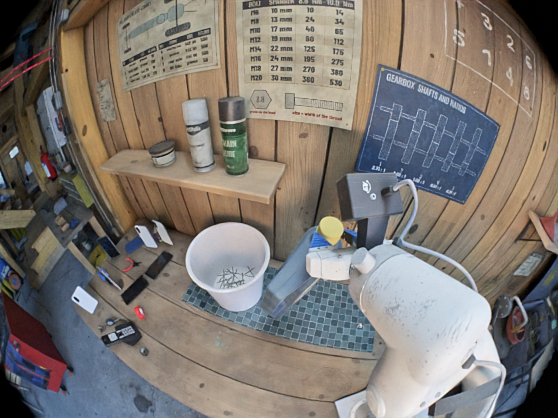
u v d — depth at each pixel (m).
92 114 0.620
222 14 0.316
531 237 0.316
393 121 0.393
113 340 0.465
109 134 0.706
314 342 0.622
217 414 0.400
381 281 0.138
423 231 0.567
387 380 0.095
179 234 1.012
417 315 0.090
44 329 0.729
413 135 0.392
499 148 0.277
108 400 0.649
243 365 0.557
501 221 0.391
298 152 0.541
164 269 0.842
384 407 0.086
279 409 0.430
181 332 0.629
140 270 0.823
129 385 0.851
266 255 0.616
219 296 0.585
